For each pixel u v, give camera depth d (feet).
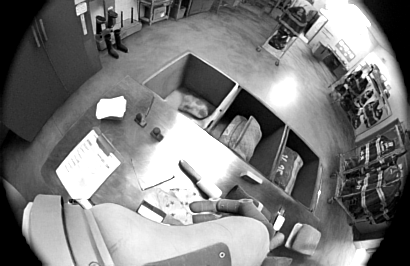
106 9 4.584
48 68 2.553
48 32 1.679
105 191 1.540
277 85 8.499
